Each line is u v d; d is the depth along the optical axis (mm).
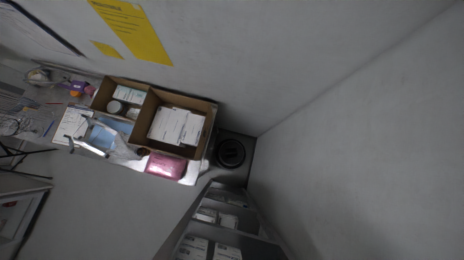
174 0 401
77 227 1703
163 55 658
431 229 231
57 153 1880
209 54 577
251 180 1587
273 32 418
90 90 1035
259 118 1149
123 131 1032
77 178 1818
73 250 1654
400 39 352
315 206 503
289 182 730
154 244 1674
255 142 1884
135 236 1689
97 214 1734
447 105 248
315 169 554
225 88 815
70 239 1676
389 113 338
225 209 936
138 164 990
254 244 572
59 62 1079
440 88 262
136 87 1025
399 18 313
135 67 846
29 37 767
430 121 264
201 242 547
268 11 367
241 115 1189
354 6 313
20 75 1689
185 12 428
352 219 362
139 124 871
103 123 1038
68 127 1035
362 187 358
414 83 304
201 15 424
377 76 393
